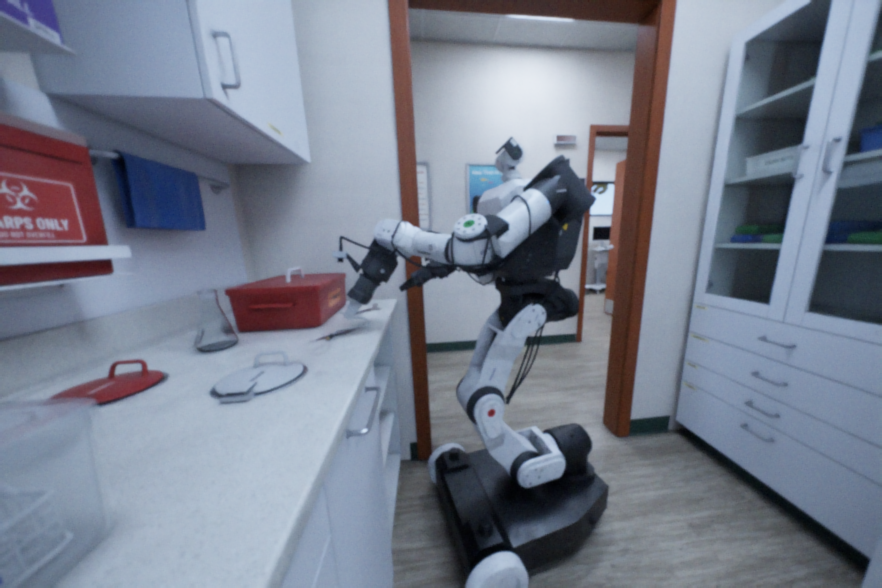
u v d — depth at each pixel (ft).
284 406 1.514
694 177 4.716
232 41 2.079
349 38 3.743
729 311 4.433
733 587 3.167
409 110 3.953
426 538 3.768
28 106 1.828
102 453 1.200
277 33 3.028
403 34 3.763
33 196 1.540
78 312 2.036
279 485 1.019
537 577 3.305
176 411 1.493
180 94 2.005
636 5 4.147
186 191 2.763
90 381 1.792
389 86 3.910
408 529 3.892
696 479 4.570
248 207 3.999
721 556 3.473
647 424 5.626
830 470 3.387
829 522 3.418
